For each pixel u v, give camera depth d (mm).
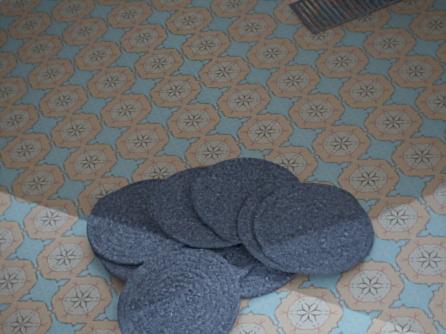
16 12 1976
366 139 1544
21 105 1758
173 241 1419
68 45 1862
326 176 1503
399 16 1749
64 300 1421
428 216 1413
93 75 1782
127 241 1437
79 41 1864
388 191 1460
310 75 1676
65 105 1735
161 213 1438
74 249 1488
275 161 1545
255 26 1800
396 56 1673
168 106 1683
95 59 1815
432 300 1310
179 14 1868
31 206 1570
